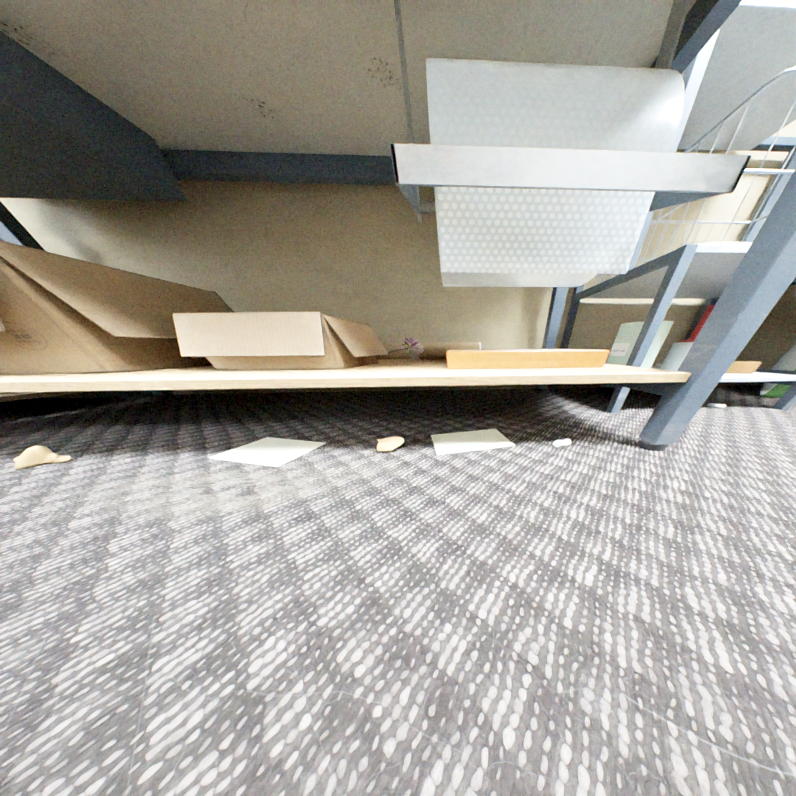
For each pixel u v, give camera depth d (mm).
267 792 97
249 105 434
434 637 149
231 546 219
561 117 262
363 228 696
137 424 583
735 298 277
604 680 129
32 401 859
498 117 260
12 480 334
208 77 389
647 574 189
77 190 519
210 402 821
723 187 247
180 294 492
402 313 845
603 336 934
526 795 96
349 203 662
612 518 251
